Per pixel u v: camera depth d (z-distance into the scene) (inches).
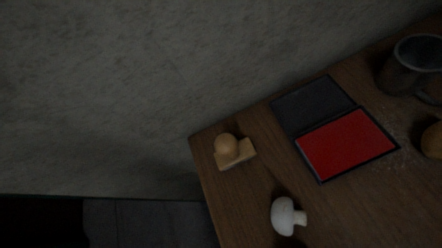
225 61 8.89
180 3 6.06
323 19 9.03
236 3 6.76
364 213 8.87
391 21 11.28
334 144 9.96
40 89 6.66
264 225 9.76
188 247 42.84
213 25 7.13
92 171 12.61
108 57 6.63
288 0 7.45
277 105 12.25
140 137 11.43
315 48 10.67
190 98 10.17
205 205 45.66
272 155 11.13
